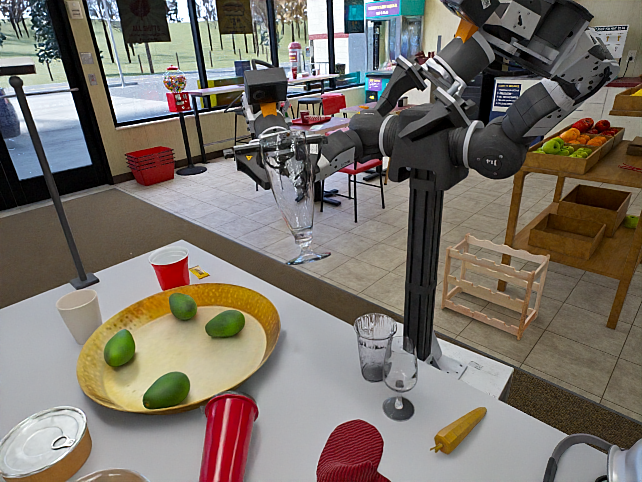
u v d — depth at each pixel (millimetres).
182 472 626
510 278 2214
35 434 651
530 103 718
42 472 592
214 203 4090
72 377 822
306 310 990
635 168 1967
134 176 4811
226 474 557
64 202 4321
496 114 4924
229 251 3095
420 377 777
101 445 676
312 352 854
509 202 3731
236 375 804
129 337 855
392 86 595
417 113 860
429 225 972
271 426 693
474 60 515
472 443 646
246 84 656
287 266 2841
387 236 3213
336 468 595
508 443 643
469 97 5071
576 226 2391
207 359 850
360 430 673
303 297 2486
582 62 578
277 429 687
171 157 4811
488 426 673
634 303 2284
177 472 626
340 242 3157
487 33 537
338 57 15724
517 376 1832
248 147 654
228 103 5886
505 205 3671
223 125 5716
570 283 2494
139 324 959
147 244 3277
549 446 635
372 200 3949
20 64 916
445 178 873
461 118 501
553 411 1654
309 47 14825
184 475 621
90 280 1148
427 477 600
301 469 621
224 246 3177
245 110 730
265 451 651
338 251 3024
